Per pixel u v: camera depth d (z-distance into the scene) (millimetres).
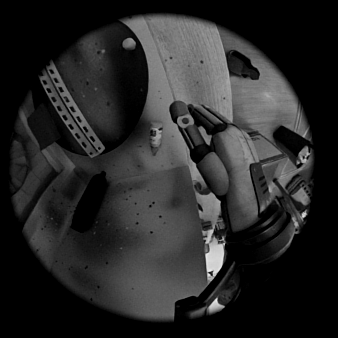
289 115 735
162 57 135
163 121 210
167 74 157
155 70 145
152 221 193
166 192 237
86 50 90
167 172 286
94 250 166
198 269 108
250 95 747
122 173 311
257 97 739
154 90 170
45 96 128
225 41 451
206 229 589
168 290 94
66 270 127
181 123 83
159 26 91
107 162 286
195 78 158
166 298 85
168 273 115
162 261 132
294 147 639
